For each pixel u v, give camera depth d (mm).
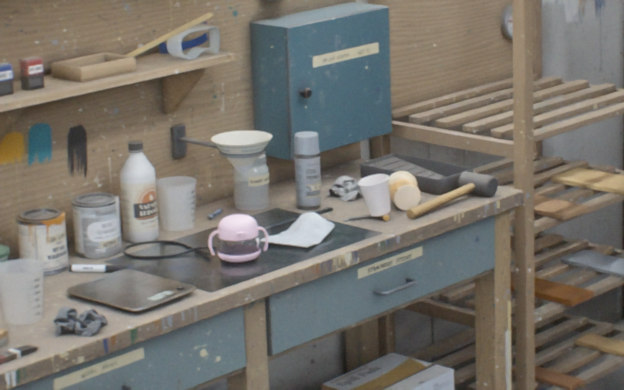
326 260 3987
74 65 4045
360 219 4300
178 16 4325
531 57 4534
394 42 4942
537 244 5388
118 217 4071
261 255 4026
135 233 4148
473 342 5476
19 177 4028
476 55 5232
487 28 5254
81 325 3572
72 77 3958
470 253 4427
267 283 3851
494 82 5312
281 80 4470
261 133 4261
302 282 3936
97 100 4169
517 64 4531
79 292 3746
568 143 5713
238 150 4150
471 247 4426
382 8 4679
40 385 3438
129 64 4035
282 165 4679
